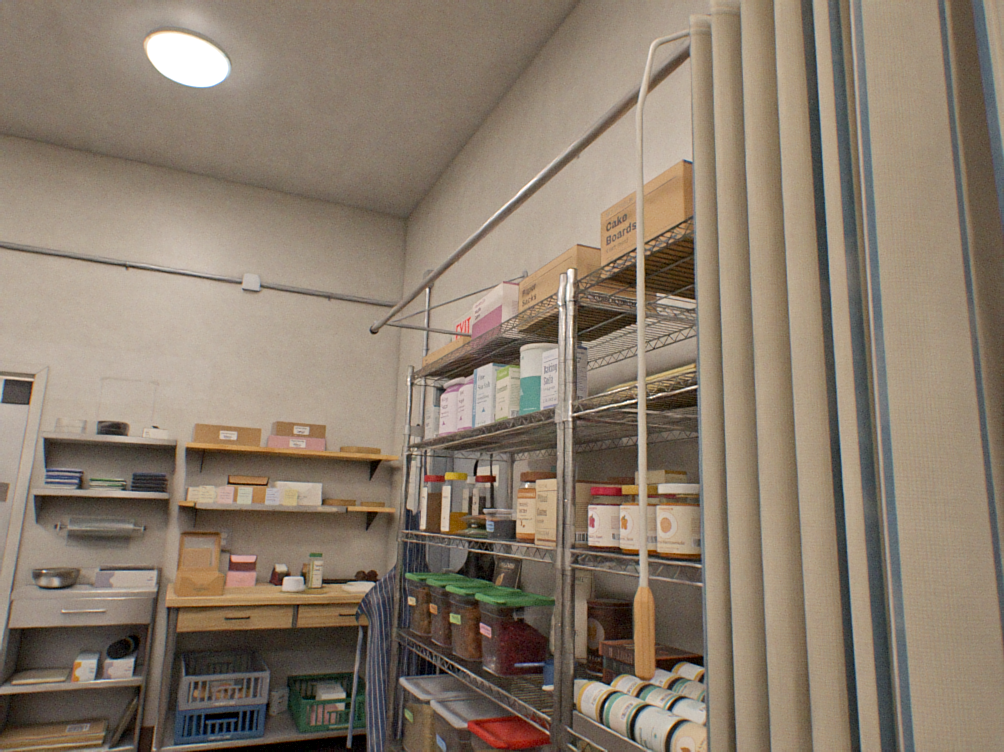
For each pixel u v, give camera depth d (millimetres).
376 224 4893
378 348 4744
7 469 3829
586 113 2690
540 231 2949
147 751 3808
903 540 563
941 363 591
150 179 4328
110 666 3530
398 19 2991
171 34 3088
